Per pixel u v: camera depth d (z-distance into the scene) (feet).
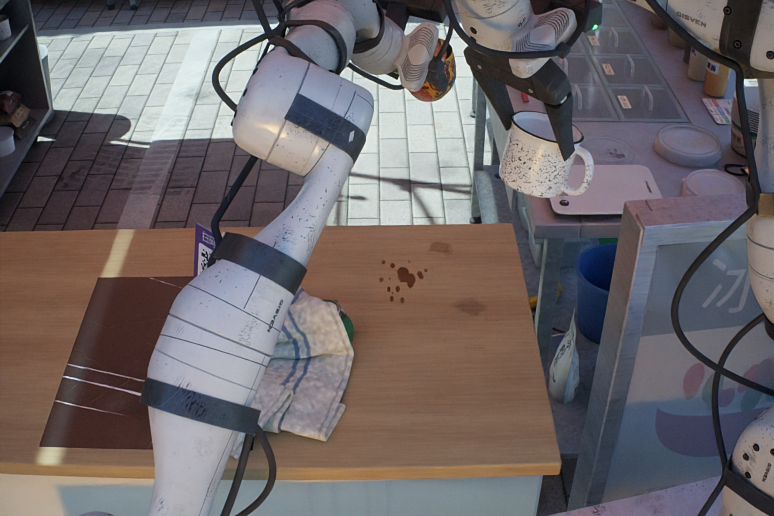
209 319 2.358
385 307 4.701
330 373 4.297
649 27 7.998
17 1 11.093
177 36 15.001
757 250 2.480
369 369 4.338
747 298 4.104
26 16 11.223
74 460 3.873
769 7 2.095
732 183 5.718
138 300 4.757
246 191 11.100
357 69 3.795
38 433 3.997
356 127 2.471
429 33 3.845
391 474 3.876
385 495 4.060
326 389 4.187
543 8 3.185
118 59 14.331
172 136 12.229
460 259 5.019
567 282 8.459
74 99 13.230
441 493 4.056
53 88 13.563
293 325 4.293
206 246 4.496
